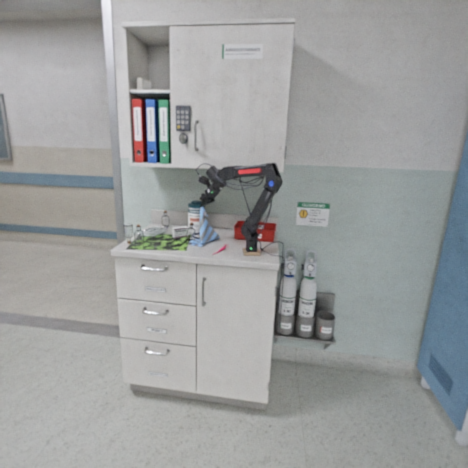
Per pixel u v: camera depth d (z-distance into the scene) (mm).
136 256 1566
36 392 1880
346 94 1764
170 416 1745
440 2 1596
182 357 1705
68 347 2293
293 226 1997
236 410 1799
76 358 2181
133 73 1680
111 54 1896
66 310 2784
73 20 3657
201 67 1535
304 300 1940
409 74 1694
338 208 1927
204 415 1759
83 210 4251
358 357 2152
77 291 3136
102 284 3305
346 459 1538
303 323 1966
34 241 4489
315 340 1970
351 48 1705
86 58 3742
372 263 1980
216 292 1576
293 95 1807
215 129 1599
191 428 1677
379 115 1766
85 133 3976
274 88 1509
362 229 1937
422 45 1653
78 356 2202
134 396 1874
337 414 1794
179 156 1662
